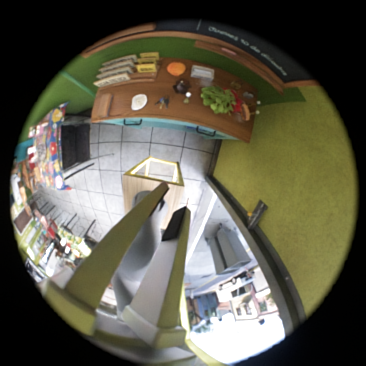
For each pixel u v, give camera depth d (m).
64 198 1.189
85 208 1.391
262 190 0.496
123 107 0.283
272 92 0.198
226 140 0.951
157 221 0.464
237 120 0.361
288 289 0.129
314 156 0.146
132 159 1.131
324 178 0.108
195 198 1.513
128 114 0.307
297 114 0.160
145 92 0.265
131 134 0.975
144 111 0.314
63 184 0.497
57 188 0.419
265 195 0.470
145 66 0.152
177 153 1.168
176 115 0.343
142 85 0.241
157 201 0.058
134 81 0.212
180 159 1.209
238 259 1.140
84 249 1.003
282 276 0.206
